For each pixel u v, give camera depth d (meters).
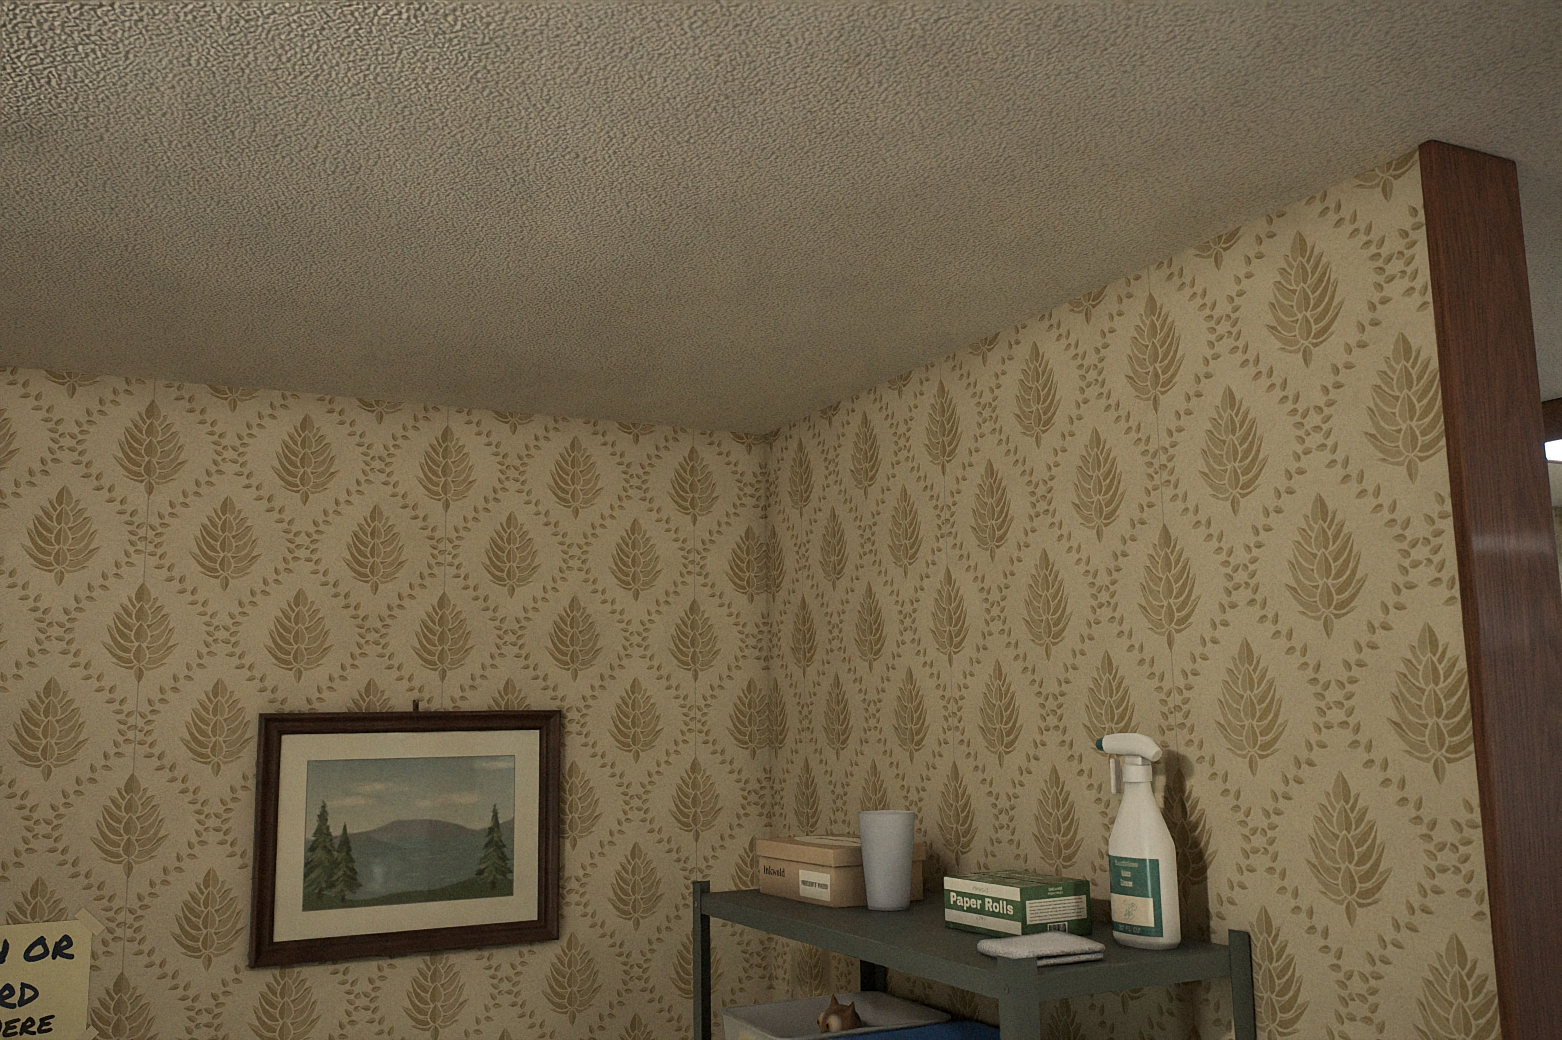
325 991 2.431
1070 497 2.048
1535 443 1.510
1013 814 2.130
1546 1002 1.385
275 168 1.536
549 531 2.746
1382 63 1.332
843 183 1.607
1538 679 1.453
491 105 1.389
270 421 2.528
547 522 2.746
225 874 2.384
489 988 2.562
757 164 1.548
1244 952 1.680
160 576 2.405
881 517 2.536
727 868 2.817
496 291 1.984
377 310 2.064
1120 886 1.731
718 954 2.781
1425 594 1.495
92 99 1.361
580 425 2.809
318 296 1.993
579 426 2.808
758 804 2.870
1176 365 1.861
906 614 2.440
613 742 2.743
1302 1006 1.613
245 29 1.230
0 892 2.227
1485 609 1.430
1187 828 1.795
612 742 2.742
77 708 2.316
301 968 2.418
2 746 2.258
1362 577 1.570
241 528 2.478
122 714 2.346
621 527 2.818
